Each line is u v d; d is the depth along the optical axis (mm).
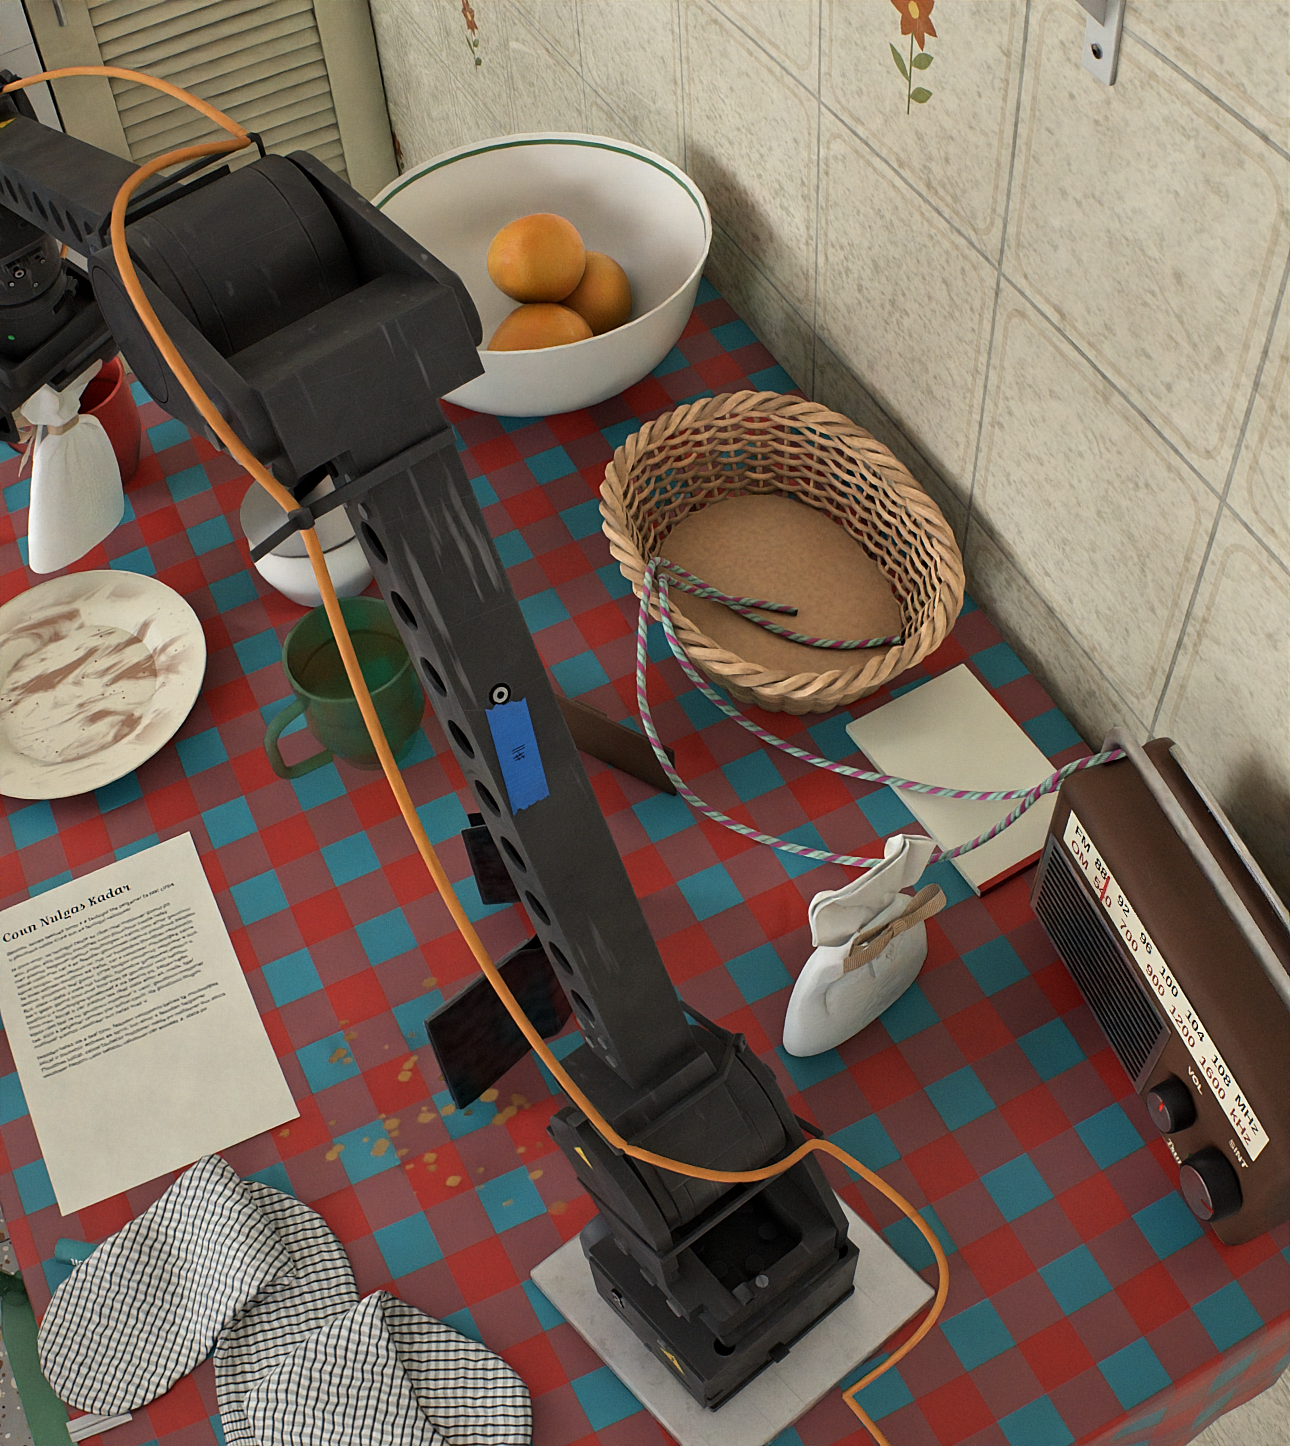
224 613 1109
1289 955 767
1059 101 771
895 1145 865
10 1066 916
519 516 1144
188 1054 916
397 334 486
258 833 1003
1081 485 913
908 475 1051
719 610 1079
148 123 1970
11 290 904
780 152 1092
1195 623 858
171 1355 807
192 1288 826
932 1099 879
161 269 512
